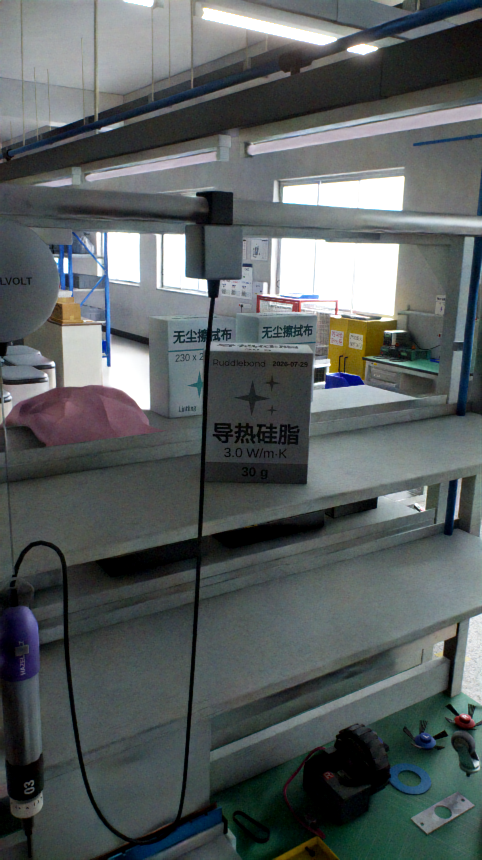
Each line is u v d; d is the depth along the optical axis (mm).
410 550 1530
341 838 1325
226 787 1409
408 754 1550
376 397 1717
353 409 1492
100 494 1007
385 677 1754
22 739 649
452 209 7042
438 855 1293
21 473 1053
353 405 1622
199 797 1353
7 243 540
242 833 1330
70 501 977
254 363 1025
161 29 8901
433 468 1169
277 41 9033
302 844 1290
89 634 1169
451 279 1594
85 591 1313
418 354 7259
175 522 913
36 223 1313
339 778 1392
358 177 8298
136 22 8645
